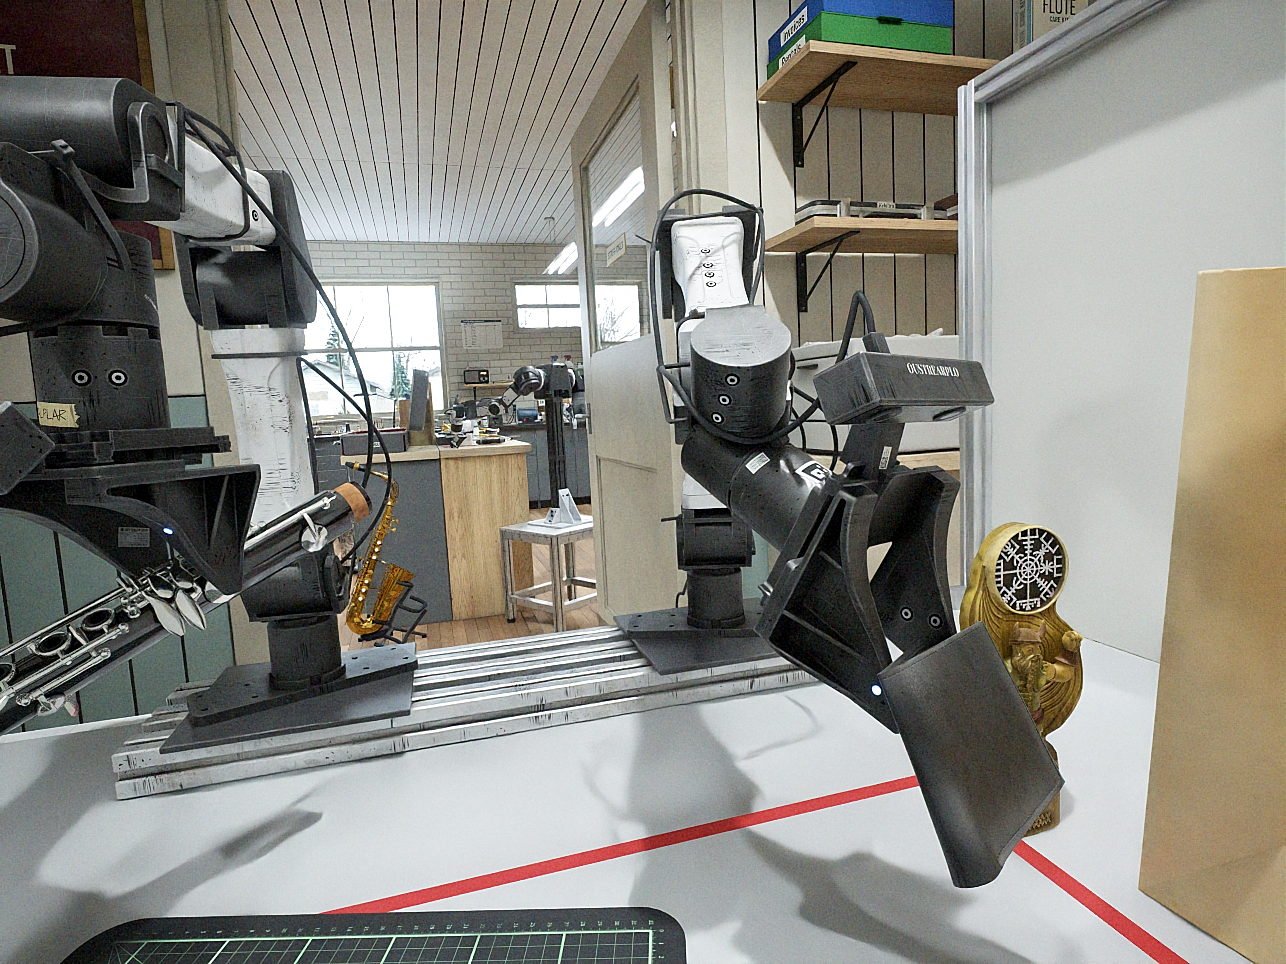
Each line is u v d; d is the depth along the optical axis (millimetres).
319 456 7183
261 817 560
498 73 3773
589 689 699
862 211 1653
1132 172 760
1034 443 912
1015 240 917
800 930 413
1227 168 670
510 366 7744
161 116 390
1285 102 622
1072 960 382
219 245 586
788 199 1822
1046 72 849
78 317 348
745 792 561
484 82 3870
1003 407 957
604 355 2492
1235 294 360
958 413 396
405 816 552
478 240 7440
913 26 1573
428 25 3274
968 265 958
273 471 629
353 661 741
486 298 7611
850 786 562
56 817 576
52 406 362
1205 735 387
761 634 390
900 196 1916
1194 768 393
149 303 388
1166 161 724
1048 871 452
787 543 397
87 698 1461
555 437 3422
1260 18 635
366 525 3446
